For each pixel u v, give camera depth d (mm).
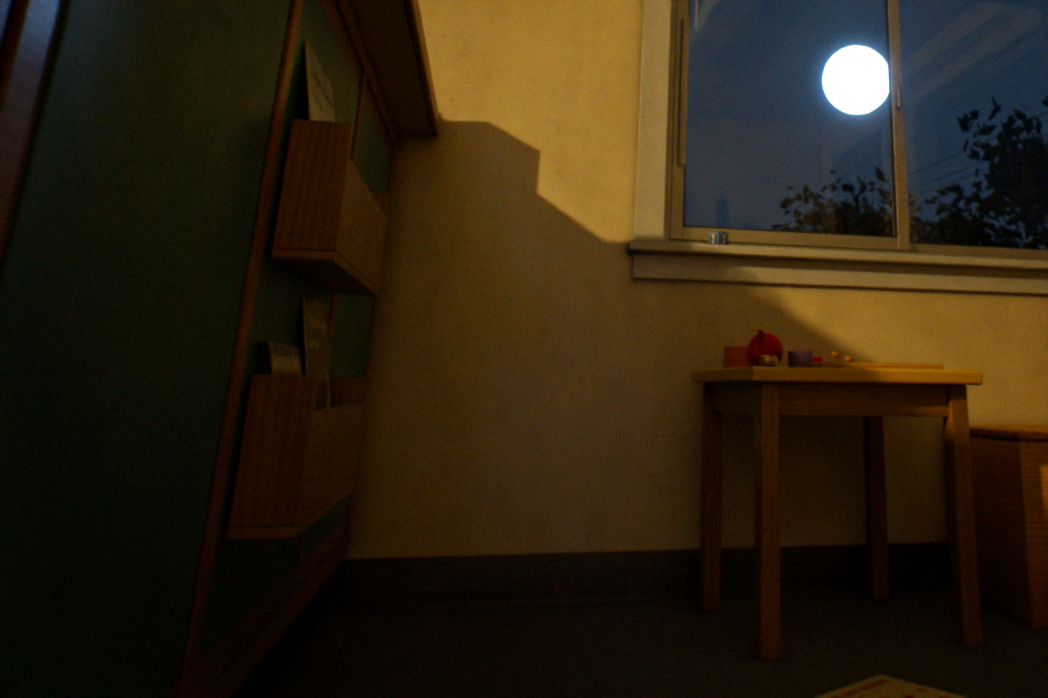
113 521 705
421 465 2097
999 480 2095
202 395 900
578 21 2489
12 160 510
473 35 2409
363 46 1646
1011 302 2563
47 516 596
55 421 596
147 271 731
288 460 1047
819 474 2305
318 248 1118
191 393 866
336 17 1421
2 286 519
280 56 1088
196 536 919
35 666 597
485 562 2071
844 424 2355
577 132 2402
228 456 998
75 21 577
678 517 2197
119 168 661
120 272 679
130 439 725
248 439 1044
